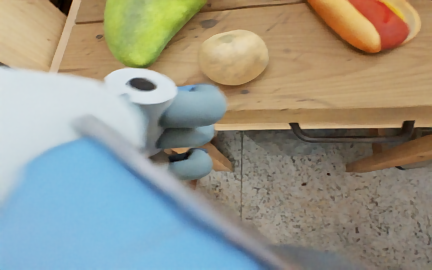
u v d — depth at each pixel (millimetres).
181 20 197
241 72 166
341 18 176
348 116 195
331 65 190
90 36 244
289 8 217
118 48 190
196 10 202
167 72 213
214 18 227
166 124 99
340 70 188
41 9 253
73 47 242
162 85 93
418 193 855
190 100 96
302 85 188
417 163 769
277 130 726
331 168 931
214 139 828
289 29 209
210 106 100
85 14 257
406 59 182
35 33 246
